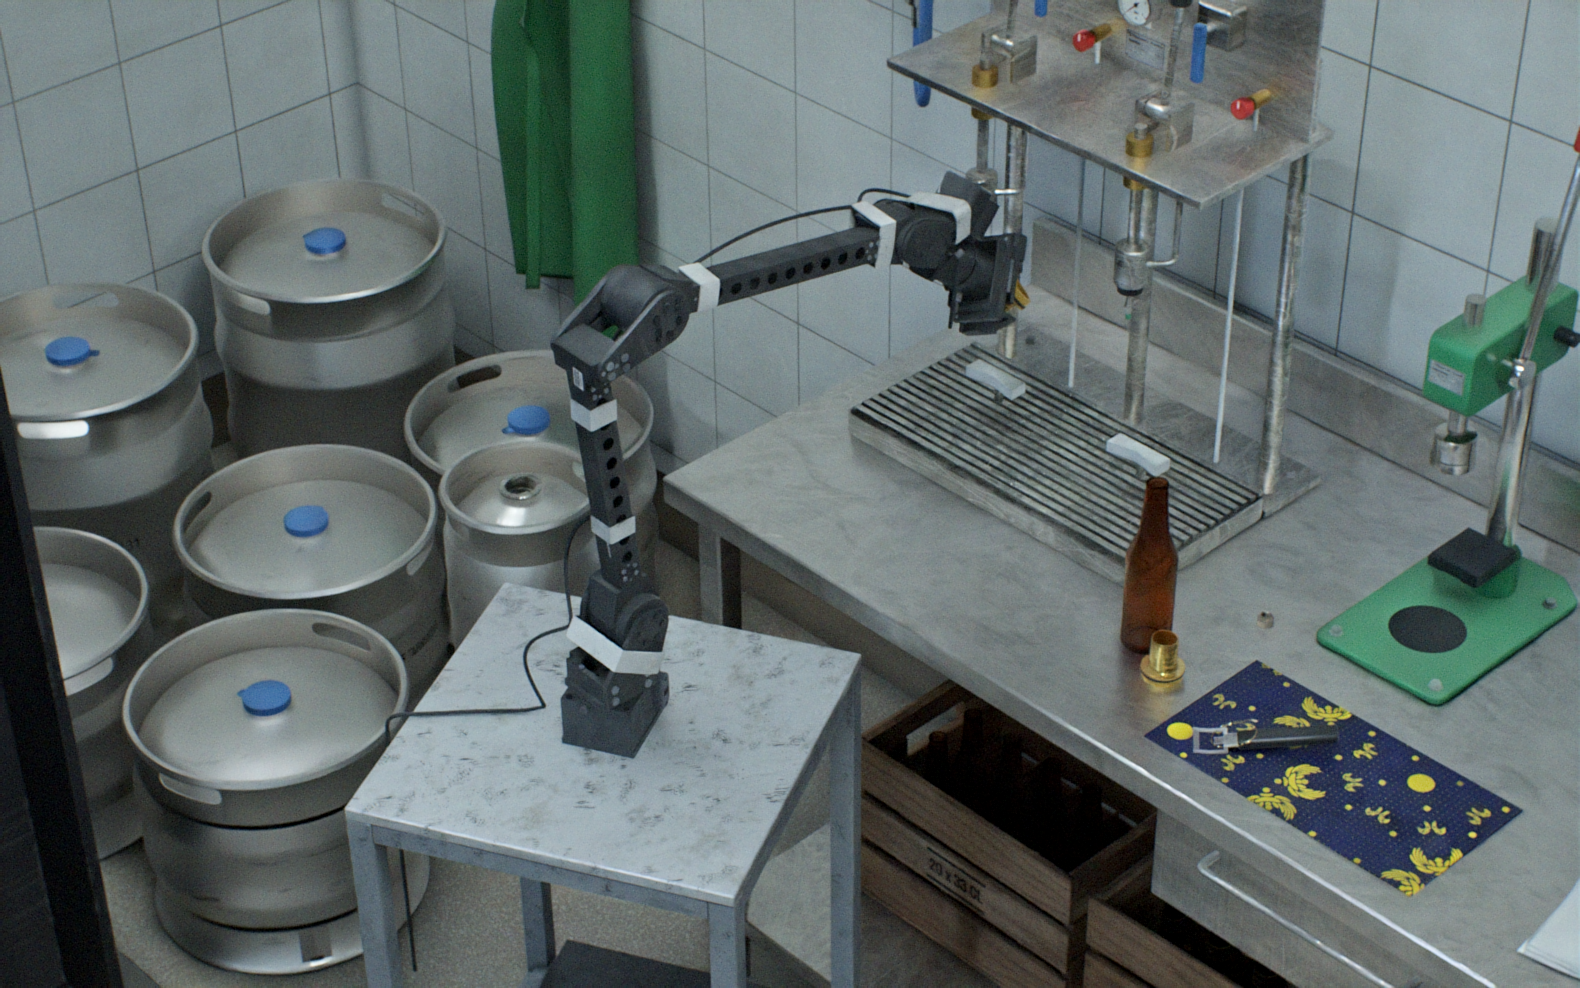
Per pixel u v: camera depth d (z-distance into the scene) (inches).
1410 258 142.14
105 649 170.35
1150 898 151.94
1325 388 148.36
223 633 172.96
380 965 135.56
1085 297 158.78
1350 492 144.99
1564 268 135.58
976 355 152.79
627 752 132.73
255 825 162.49
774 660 138.52
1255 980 147.17
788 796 130.86
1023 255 139.02
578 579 169.43
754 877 128.14
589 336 122.89
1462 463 128.87
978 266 136.59
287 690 167.20
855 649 191.08
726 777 131.70
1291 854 123.65
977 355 152.74
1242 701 131.76
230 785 160.57
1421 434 144.86
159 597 188.64
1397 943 120.41
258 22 199.41
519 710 135.41
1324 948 123.35
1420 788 126.84
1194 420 149.50
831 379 180.75
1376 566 140.01
